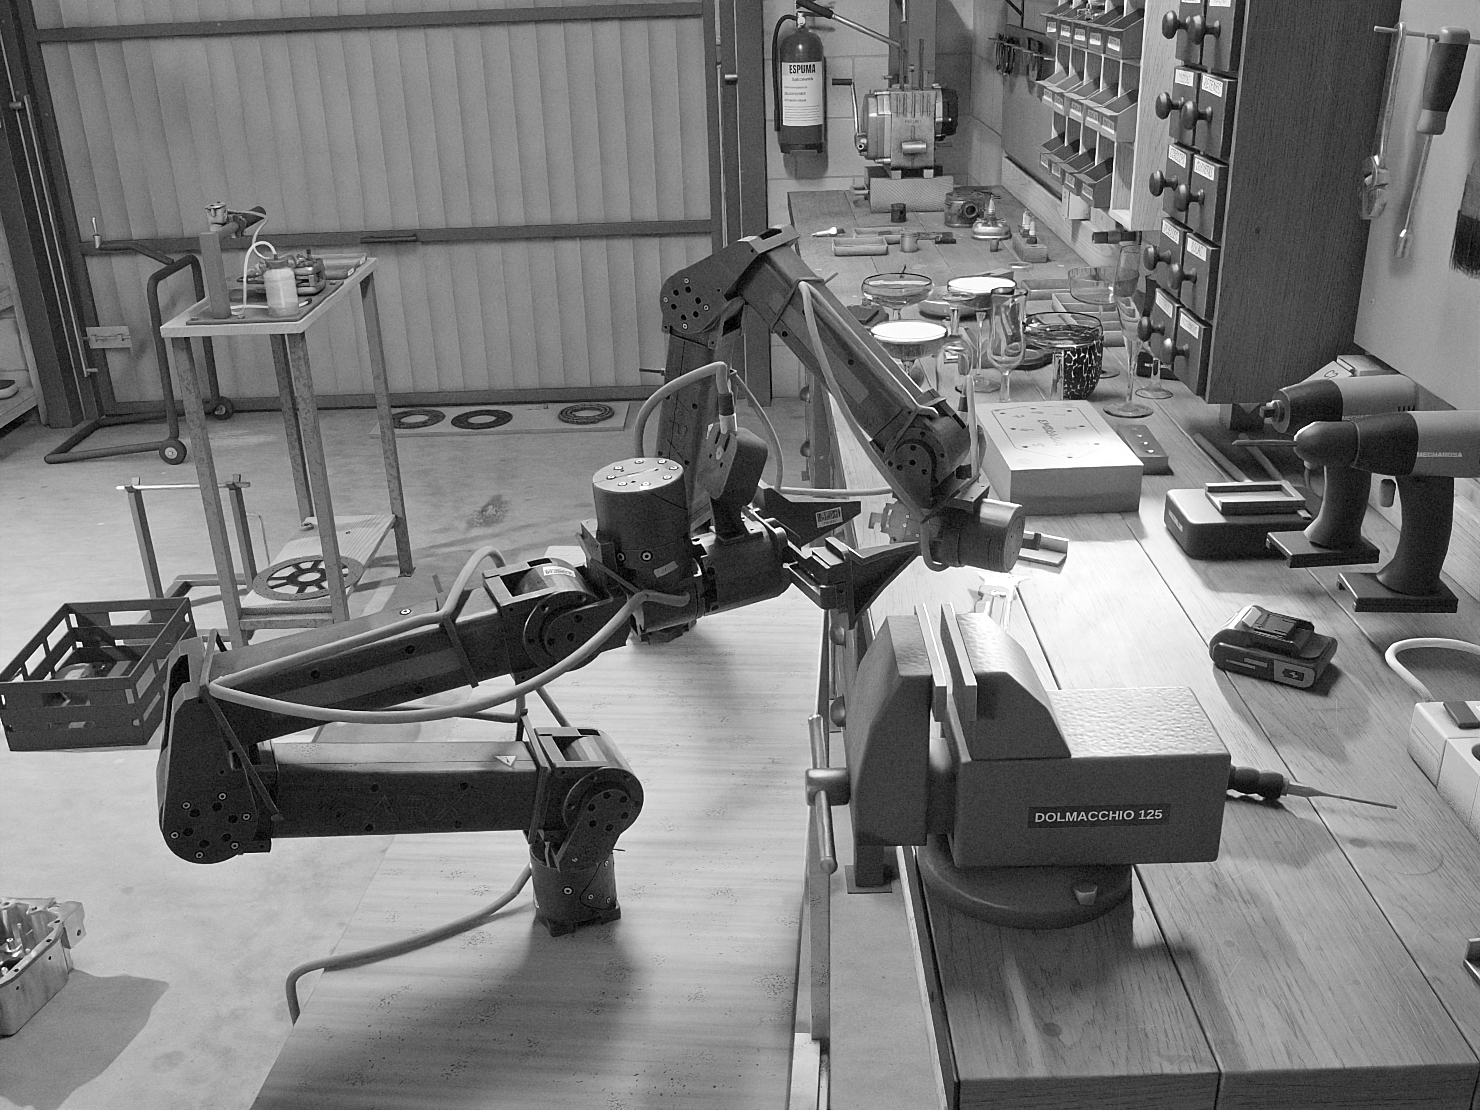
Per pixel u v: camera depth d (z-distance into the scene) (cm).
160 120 480.0
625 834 111.9
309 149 483.9
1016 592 147.9
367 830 91.6
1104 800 96.4
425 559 386.5
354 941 100.6
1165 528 162.4
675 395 131.4
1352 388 134.3
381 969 97.7
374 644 87.3
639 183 488.1
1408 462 124.6
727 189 483.3
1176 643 135.9
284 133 481.7
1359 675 128.9
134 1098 204.4
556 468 451.5
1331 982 91.2
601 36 468.5
